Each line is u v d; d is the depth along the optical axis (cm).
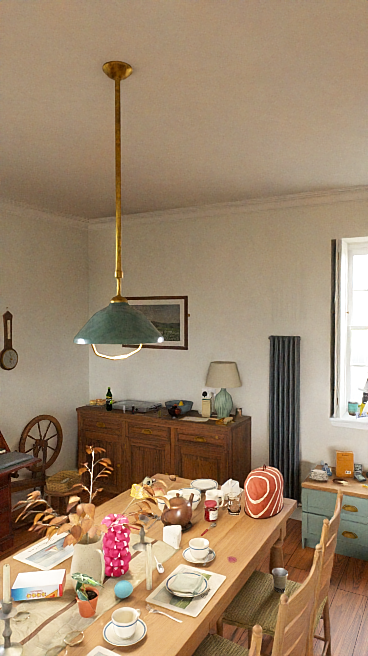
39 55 184.3
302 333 411.9
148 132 263.1
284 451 409.3
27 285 449.5
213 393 454.0
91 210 463.3
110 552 189.4
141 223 487.2
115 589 175.9
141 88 211.5
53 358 481.0
